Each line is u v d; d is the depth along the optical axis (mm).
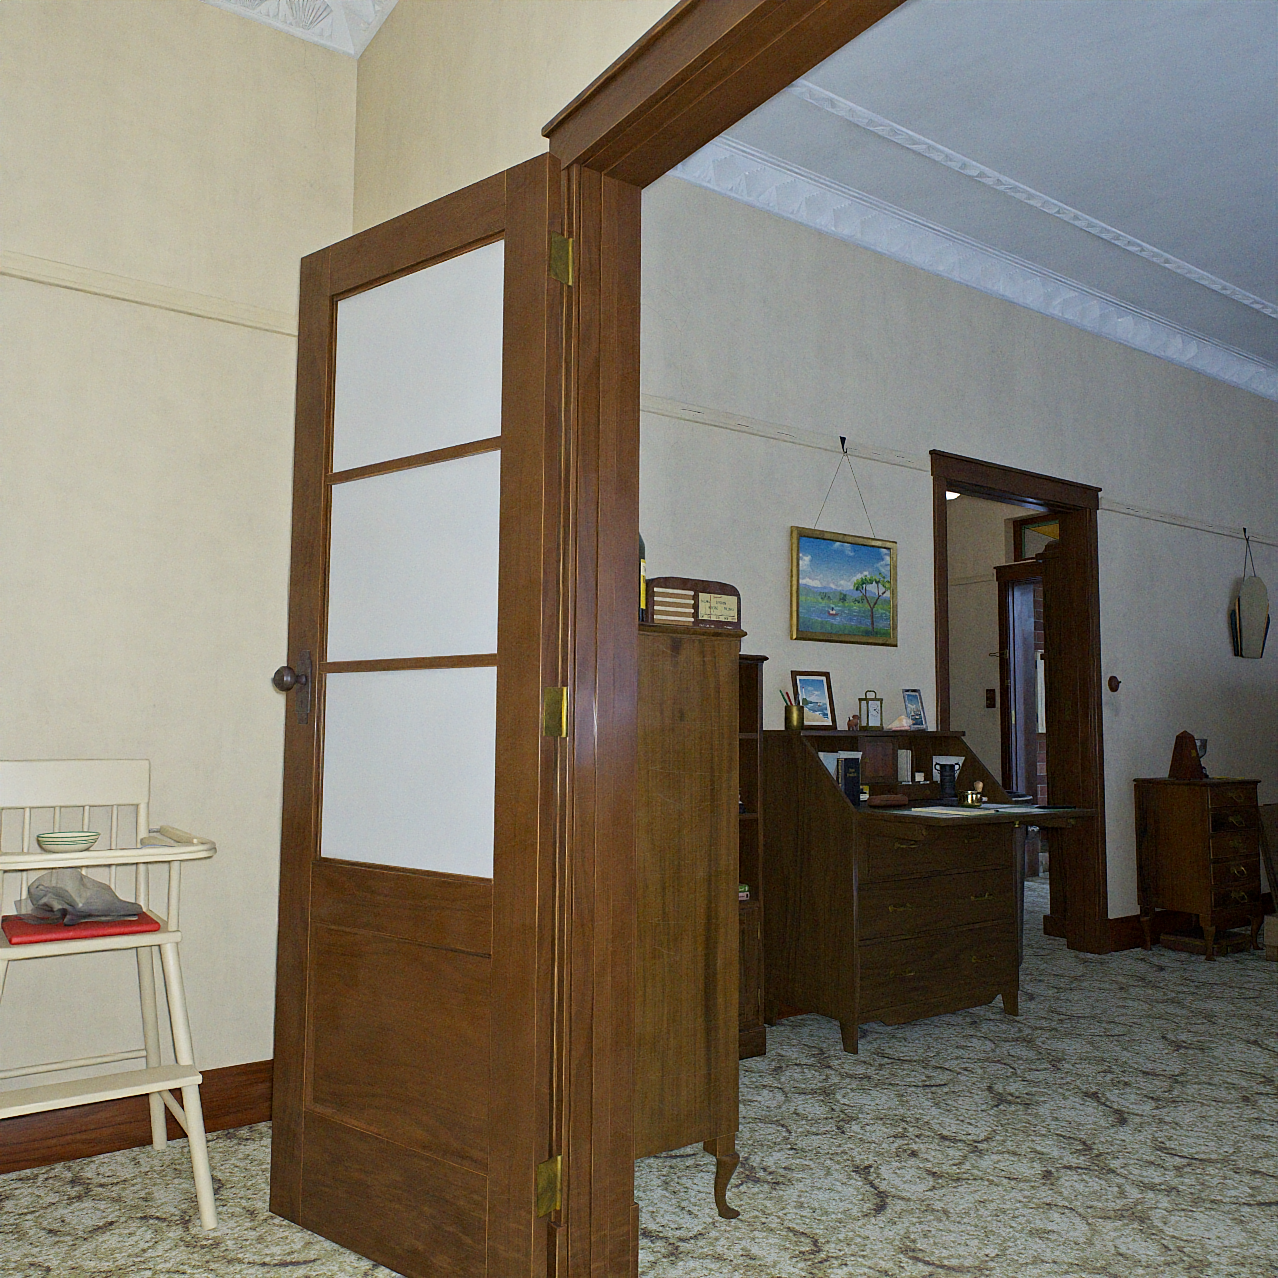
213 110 2858
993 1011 3893
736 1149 2598
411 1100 2008
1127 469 5297
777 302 4002
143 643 2679
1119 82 3389
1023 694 7520
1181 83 3392
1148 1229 2196
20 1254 2058
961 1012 3876
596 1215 1874
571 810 1909
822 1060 3302
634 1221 1930
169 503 2734
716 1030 2242
